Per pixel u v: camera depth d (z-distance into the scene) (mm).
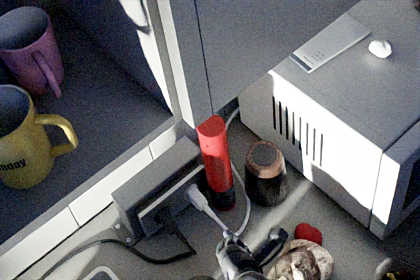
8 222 634
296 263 954
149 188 1091
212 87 668
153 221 1099
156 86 685
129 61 722
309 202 1127
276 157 1070
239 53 666
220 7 602
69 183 654
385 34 1046
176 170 1107
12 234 623
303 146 1089
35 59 687
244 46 665
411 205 1030
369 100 955
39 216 633
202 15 591
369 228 1047
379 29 1057
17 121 684
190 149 1132
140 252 1115
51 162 666
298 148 1111
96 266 1124
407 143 889
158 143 1222
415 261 1012
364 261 1030
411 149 881
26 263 1151
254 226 1116
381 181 929
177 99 680
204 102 673
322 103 969
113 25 697
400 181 911
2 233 626
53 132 710
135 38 654
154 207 1077
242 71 689
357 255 1039
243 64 683
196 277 953
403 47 1017
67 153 683
